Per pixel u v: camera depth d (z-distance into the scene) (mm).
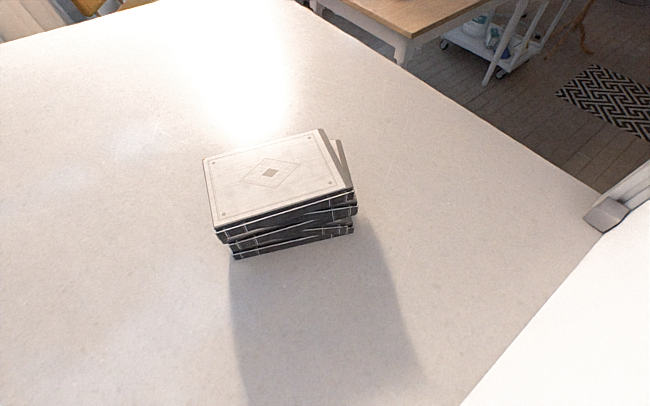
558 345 292
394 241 500
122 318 429
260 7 950
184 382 386
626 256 346
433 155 606
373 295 450
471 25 2327
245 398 377
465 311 438
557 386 234
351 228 492
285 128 646
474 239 503
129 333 418
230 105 687
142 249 488
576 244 499
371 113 674
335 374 393
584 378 216
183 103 690
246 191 428
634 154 1862
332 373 393
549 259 484
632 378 179
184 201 541
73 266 472
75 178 568
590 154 1860
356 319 431
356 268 474
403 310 438
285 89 720
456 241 500
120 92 711
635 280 279
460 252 490
